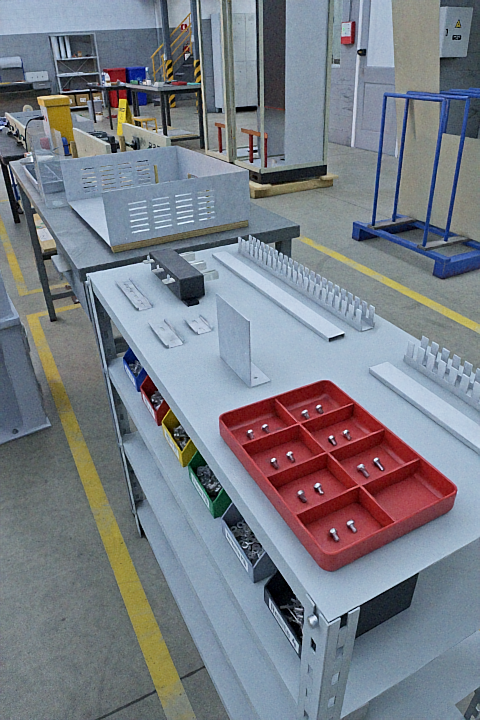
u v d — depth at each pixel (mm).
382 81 6339
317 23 4429
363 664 622
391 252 3564
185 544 1077
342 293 937
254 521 546
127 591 1401
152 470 1270
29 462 1859
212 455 624
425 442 630
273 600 667
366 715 781
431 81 3049
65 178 1581
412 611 680
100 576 1444
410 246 3310
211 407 706
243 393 732
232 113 5036
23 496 1716
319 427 649
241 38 10637
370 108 6664
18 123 3078
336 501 530
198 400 721
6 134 3688
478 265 3248
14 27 12081
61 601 1378
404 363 784
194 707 1139
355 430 648
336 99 7182
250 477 590
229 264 1134
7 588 1415
